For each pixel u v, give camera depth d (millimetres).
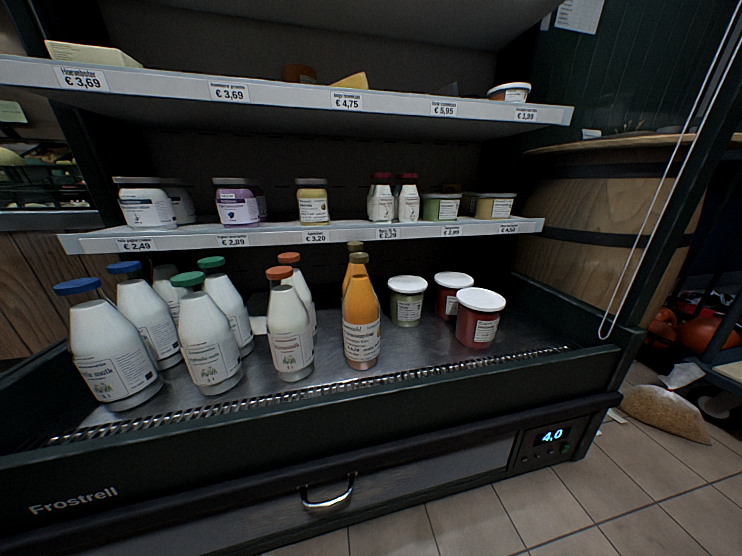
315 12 642
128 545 424
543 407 544
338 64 750
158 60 661
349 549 540
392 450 457
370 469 498
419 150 898
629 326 538
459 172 964
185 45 662
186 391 487
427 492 582
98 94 410
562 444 641
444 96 526
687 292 1673
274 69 721
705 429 753
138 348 440
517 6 620
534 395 531
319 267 978
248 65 705
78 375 485
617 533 568
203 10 640
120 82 403
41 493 343
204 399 469
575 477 673
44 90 431
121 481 366
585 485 656
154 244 500
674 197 444
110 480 361
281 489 423
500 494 635
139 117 600
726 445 761
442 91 540
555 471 686
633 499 629
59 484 344
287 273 440
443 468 565
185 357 438
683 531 574
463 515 595
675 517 597
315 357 581
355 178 884
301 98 465
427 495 585
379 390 429
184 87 423
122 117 602
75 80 392
